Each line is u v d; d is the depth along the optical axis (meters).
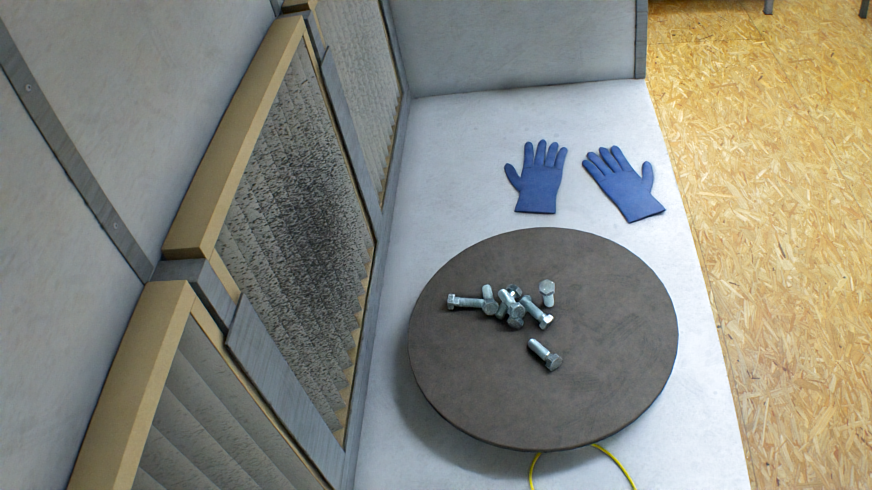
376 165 1.336
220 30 0.755
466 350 1.023
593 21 1.462
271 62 0.819
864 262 1.995
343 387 1.023
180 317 0.550
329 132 1.036
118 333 0.531
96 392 0.491
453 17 1.483
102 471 0.439
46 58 0.450
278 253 0.796
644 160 1.356
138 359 0.510
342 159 1.080
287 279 0.829
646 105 1.486
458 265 1.150
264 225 0.760
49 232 0.452
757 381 1.791
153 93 0.607
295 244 0.887
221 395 0.658
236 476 0.645
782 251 2.098
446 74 1.601
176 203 0.644
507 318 1.053
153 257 0.596
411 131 1.562
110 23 0.535
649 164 1.334
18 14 0.415
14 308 0.408
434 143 1.514
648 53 3.054
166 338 0.525
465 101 1.612
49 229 0.452
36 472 0.407
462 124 1.547
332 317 1.009
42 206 0.445
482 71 1.588
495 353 1.010
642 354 0.961
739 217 2.239
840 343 1.811
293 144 0.864
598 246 1.124
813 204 2.215
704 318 1.061
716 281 2.067
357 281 1.130
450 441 0.991
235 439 0.659
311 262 0.920
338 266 1.041
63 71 0.472
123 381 0.496
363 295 1.153
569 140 1.441
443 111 1.598
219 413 0.622
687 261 1.151
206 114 0.716
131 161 0.567
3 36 0.398
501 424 0.923
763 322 1.924
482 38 1.519
